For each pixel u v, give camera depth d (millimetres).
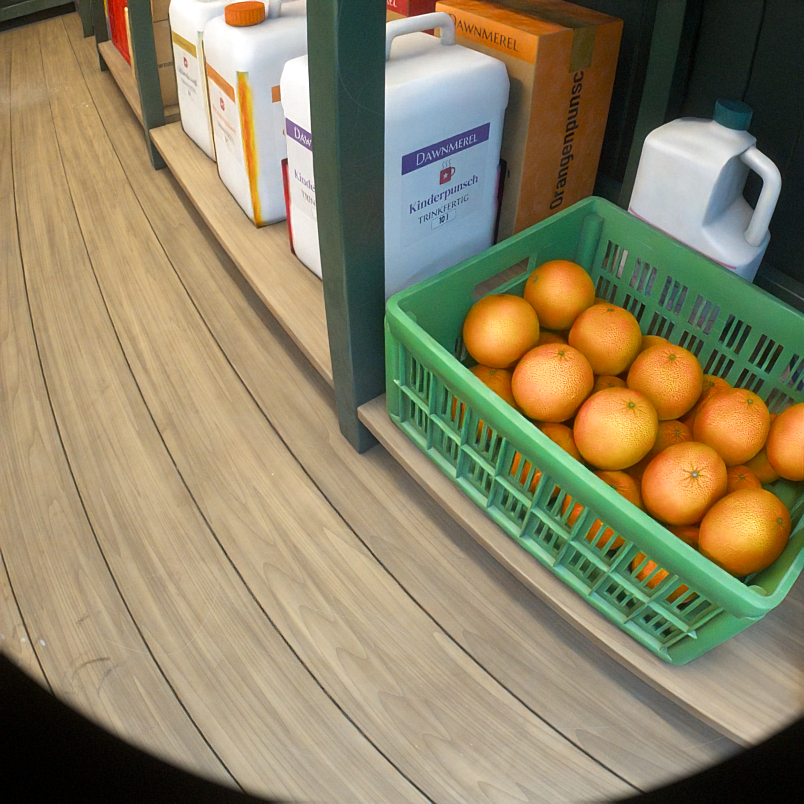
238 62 722
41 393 624
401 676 389
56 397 625
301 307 710
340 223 463
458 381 425
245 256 789
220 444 618
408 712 353
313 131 453
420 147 624
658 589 316
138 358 717
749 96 745
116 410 632
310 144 652
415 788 276
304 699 354
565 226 628
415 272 704
